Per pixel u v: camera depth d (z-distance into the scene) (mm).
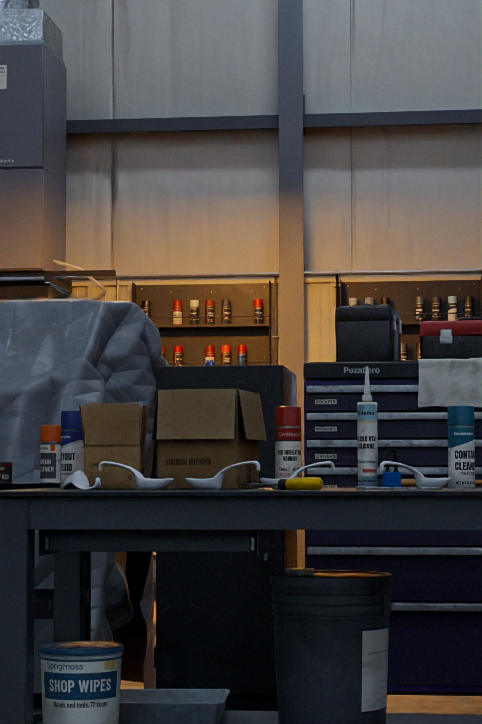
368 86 12250
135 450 3928
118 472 3924
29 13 11658
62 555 4276
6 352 6187
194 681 5539
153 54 12438
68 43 12524
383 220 12158
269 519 3637
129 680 6561
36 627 5585
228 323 11985
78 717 3755
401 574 5513
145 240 12336
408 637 5496
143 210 12349
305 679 3868
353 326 5867
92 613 5454
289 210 11989
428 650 5486
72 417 4180
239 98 12355
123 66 12469
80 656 3759
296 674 3883
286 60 12069
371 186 12185
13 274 11569
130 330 6324
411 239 12130
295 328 11923
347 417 5544
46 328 6242
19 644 3680
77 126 12314
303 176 12235
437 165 12149
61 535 3786
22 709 3669
